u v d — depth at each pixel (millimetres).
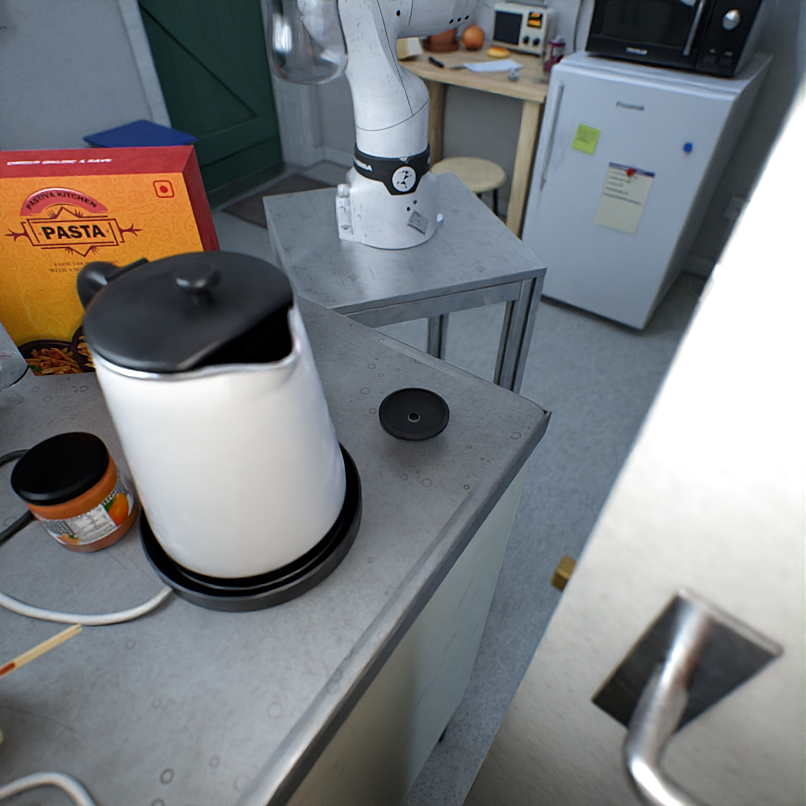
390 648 410
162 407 291
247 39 2750
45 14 1895
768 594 208
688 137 1614
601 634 296
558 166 1888
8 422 540
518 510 1536
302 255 872
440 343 1384
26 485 390
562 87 1735
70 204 464
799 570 193
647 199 1782
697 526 211
